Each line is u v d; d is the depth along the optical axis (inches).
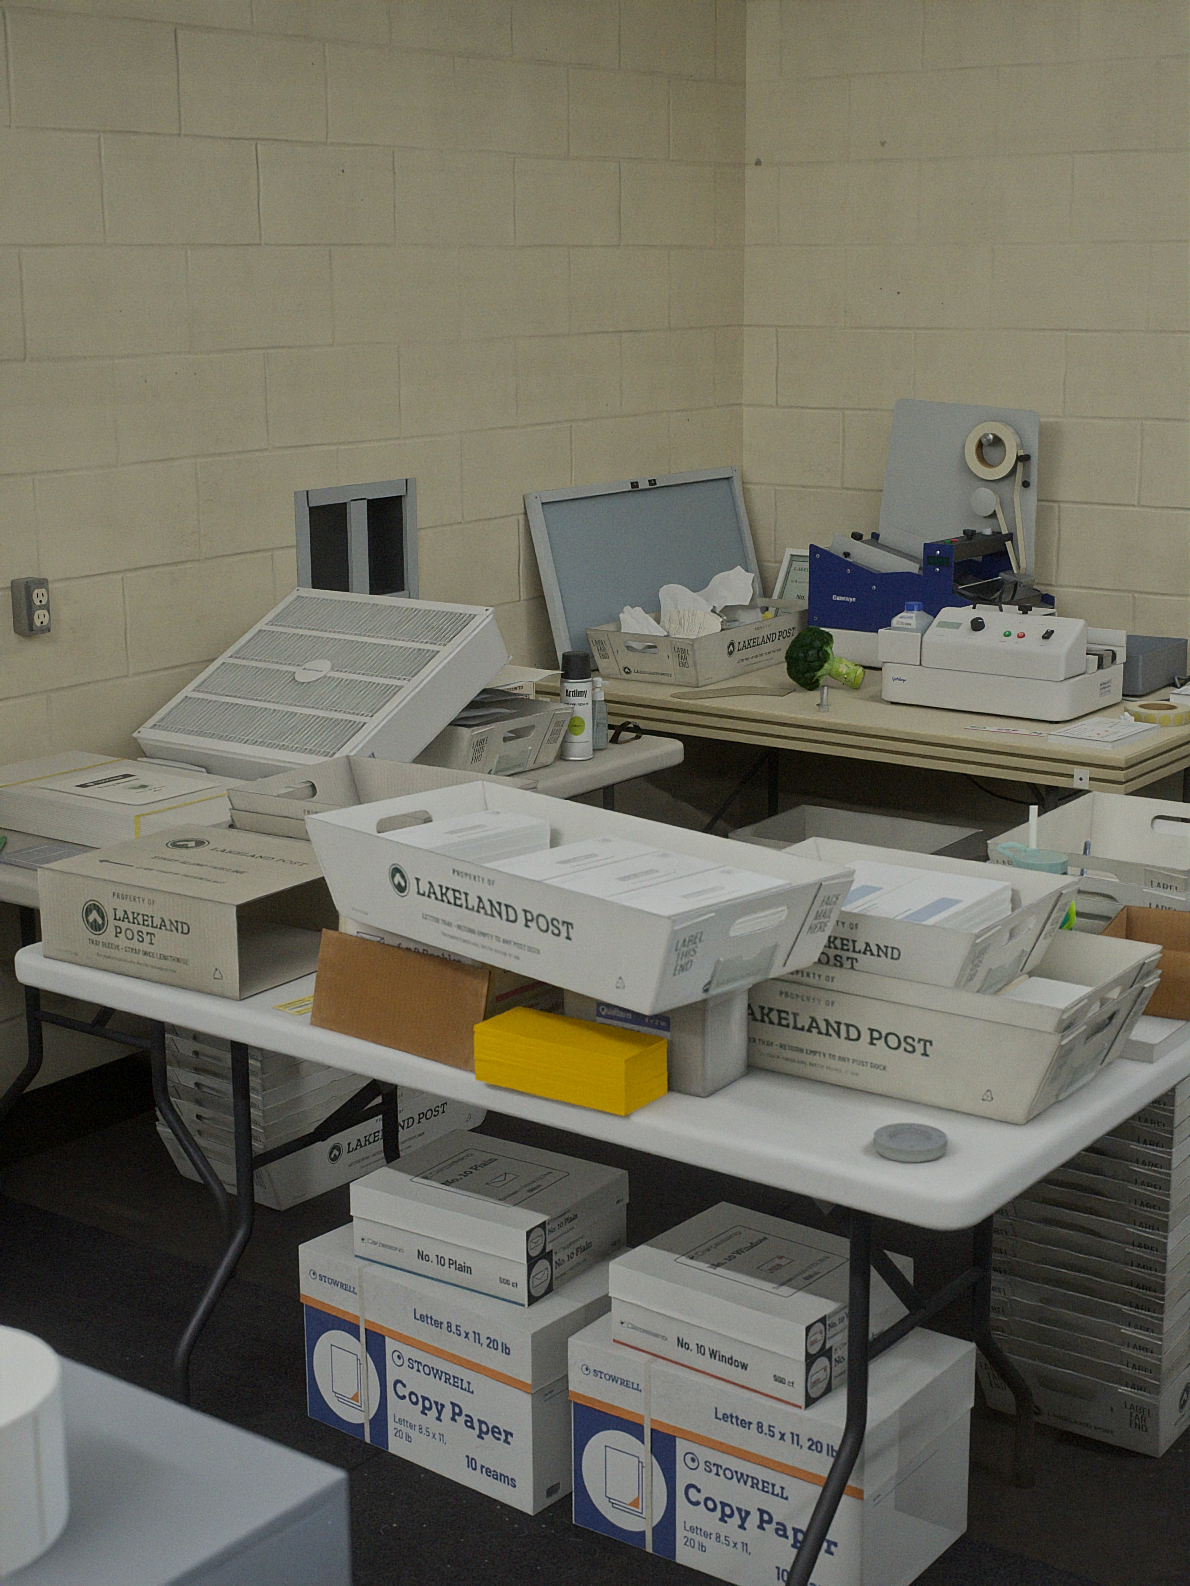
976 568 220.83
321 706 163.90
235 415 182.84
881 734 191.20
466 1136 137.50
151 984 123.94
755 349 238.24
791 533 239.75
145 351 174.56
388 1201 129.21
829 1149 100.46
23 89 162.51
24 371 165.76
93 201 168.75
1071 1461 130.35
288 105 183.06
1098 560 219.84
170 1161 174.57
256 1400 137.90
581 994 109.52
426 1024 112.15
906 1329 113.33
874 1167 98.45
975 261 221.73
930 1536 119.62
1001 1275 131.89
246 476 184.67
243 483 184.51
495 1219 125.60
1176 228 209.35
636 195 220.99
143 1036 183.68
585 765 176.93
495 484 209.75
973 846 206.71
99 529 173.23
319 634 172.67
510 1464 125.42
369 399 194.95
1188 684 208.50
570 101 211.18
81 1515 51.92
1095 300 215.22
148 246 173.46
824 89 227.98
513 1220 125.45
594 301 217.92
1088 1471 129.27
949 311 224.33
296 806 134.76
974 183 220.30
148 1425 55.90
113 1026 180.96
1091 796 138.53
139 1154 175.98
